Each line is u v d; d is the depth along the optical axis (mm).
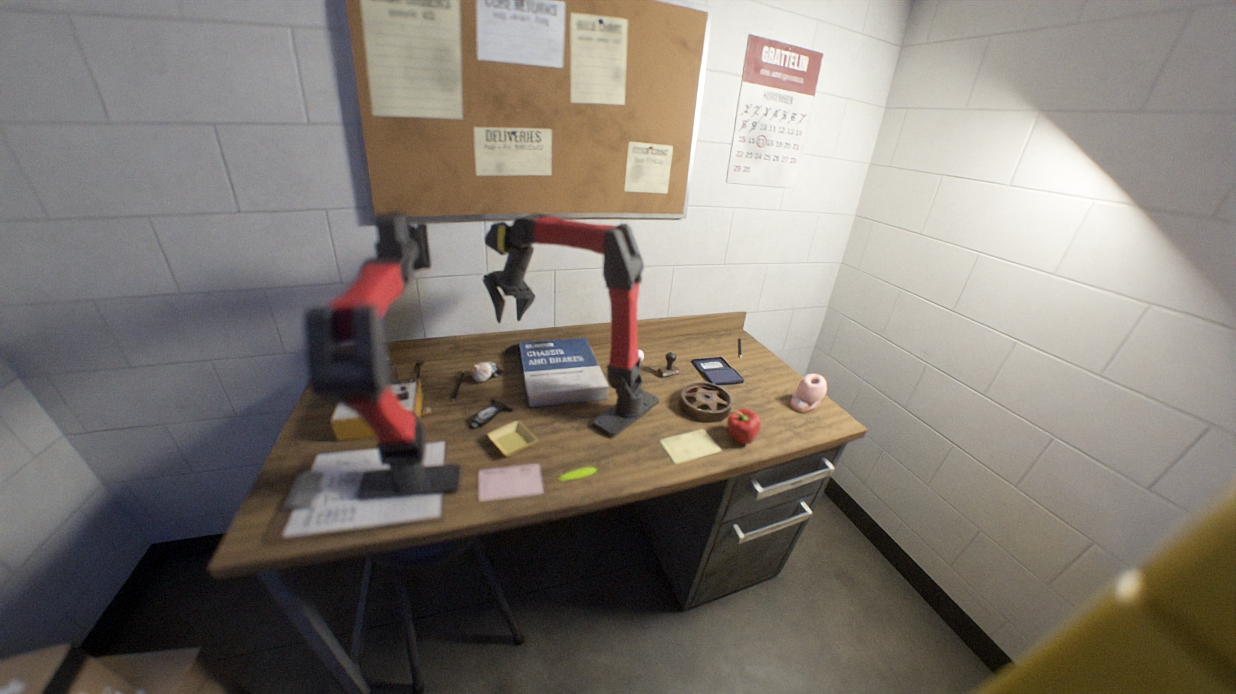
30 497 849
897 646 1176
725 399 1097
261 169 854
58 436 933
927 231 1246
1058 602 945
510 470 836
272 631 1090
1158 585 218
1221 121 644
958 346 1184
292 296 1004
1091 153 832
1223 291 665
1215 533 197
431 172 970
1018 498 1037
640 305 1382
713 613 1274
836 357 1678
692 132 1138
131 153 754
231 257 912
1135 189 769
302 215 928
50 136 694
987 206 1065
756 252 1438
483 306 1203
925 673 1102
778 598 1326
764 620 1255
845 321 1616
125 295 864
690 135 1140
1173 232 722
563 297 1276
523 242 913
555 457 885
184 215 838
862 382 1556
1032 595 1003
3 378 820
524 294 1009
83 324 857
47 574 861
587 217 1163
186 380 1000
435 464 826
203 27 706
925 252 1261
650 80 1033
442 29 835
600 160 1095
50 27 628
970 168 1095
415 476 739
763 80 1143
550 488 805
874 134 1366
